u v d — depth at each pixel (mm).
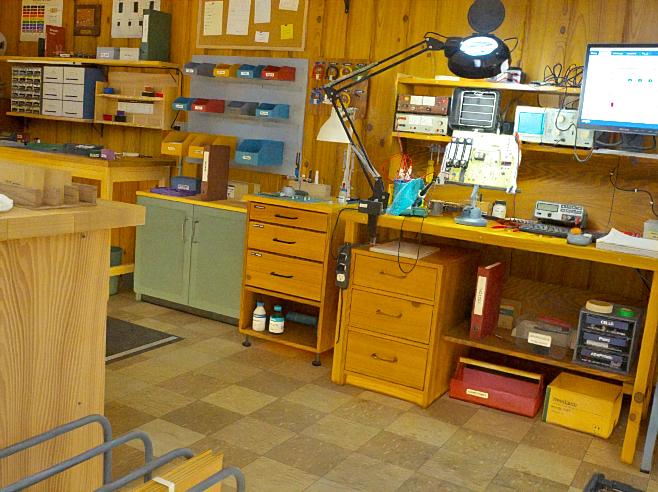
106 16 4486
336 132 3038
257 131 3999
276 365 3246
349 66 3674
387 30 3567
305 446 2457
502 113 3250
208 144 4077
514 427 2773
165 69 4293
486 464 2436
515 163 2767
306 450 2428
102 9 4497
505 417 2867
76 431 1466
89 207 1387
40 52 4631
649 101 2496
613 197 2751
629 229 2931
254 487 2150
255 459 2330
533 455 2536
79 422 1340
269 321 3625
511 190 2731
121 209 1413
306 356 3408
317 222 3180
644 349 2452
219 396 2827
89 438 1502
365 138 3694
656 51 2466
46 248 1328
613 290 3170
